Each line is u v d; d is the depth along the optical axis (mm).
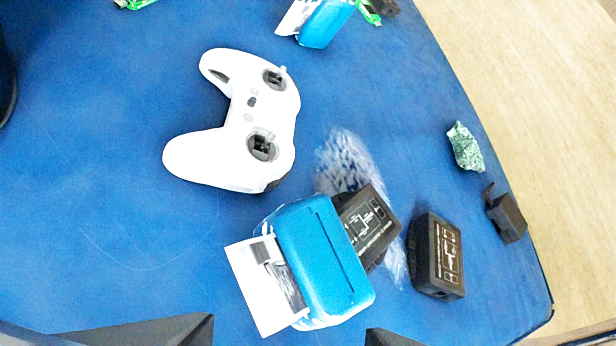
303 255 235
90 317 227
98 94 312
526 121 698
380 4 699
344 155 442
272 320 204
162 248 279
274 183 319
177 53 384
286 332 297
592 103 575
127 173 292
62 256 236
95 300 235
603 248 542
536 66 677
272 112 350
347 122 478
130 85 334
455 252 418
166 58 373
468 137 592
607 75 547
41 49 300
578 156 598
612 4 609
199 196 317
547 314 531
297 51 498
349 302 236
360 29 632
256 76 362
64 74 302
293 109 368
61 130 278
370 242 355
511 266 521
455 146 574
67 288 228
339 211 354
